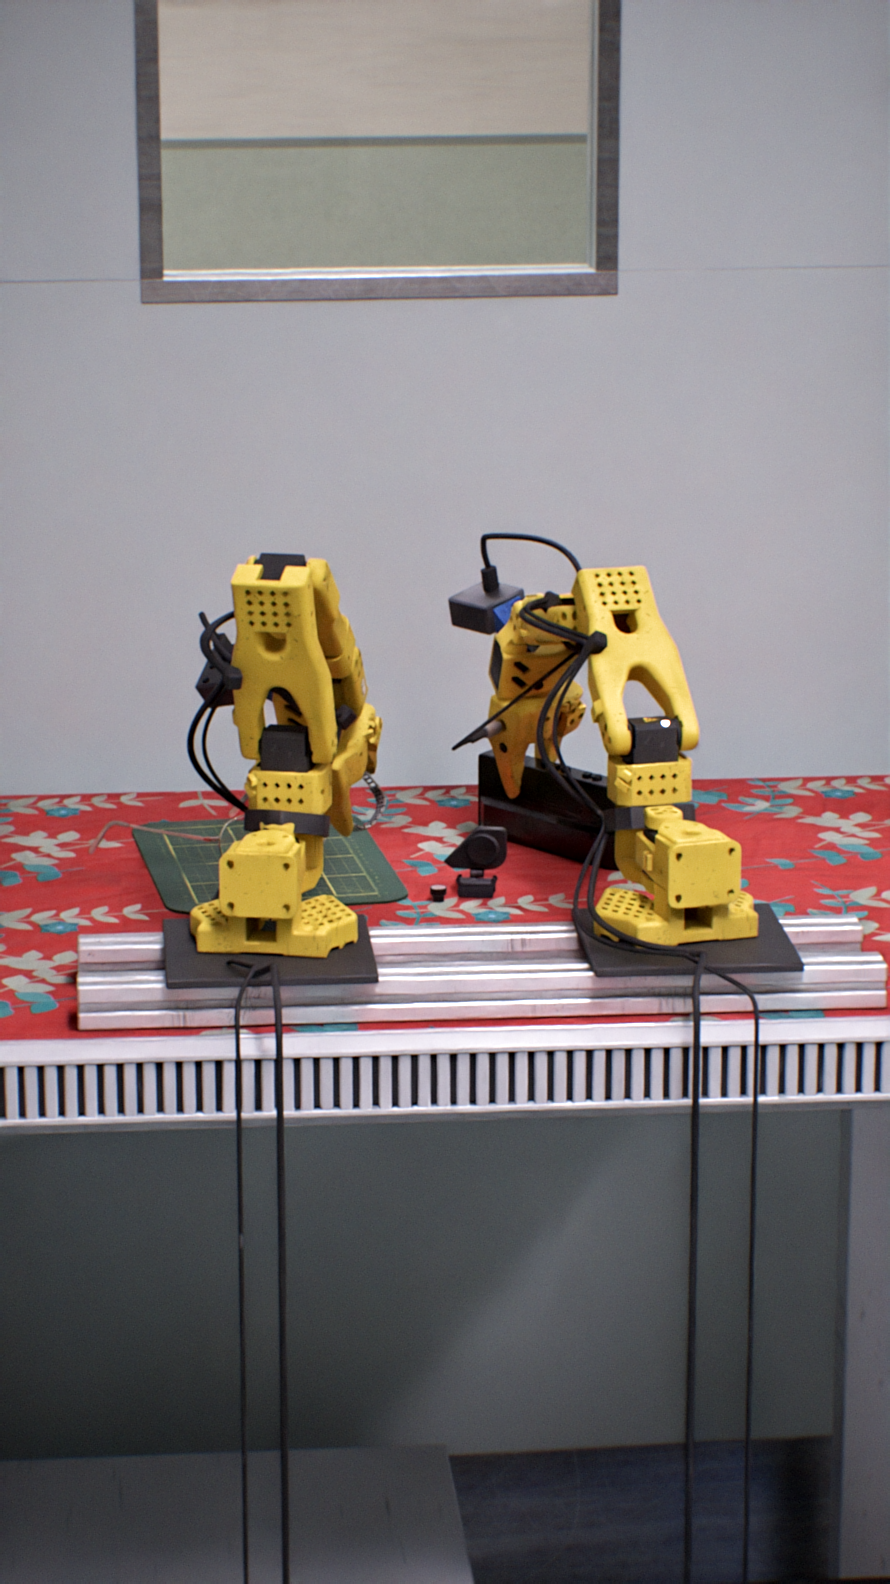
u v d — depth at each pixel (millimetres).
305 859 2579
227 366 3041
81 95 2972
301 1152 3224
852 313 3092
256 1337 3263
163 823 2965
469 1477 3320
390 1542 2939
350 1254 3254
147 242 3006
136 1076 2464
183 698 3108
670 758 2598
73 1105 2463
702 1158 3270
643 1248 3285
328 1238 3248
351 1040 2487
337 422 3064
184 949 2542
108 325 3021
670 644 2631
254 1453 3092
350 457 3073
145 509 3064
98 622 3083
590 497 3105
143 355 3031
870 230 3075
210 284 3021
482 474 3089
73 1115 2465
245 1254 3242
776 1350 3325
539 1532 3342
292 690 2543
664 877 2537
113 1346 3250
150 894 2791
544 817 2889
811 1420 3347
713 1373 3324
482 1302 3280
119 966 2579
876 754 3193
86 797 3047
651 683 2625
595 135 3034
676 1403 3327
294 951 2524
